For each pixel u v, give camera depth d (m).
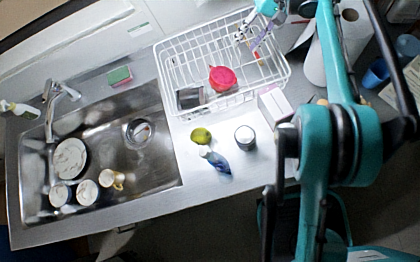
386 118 0.711
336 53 0.322
